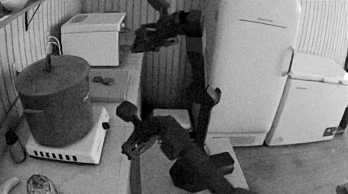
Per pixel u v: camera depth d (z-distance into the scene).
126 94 1.280
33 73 0.722
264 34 1.608
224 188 0.464
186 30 0.549
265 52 1.686
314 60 2.191
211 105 0.762
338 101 2.053
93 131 0.901
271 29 1.587
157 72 2.487
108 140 0.973
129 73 1.447
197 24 0.532
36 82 0.682
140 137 0.656
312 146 2.322
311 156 2.185
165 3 0.589
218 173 0.493
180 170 1.021
